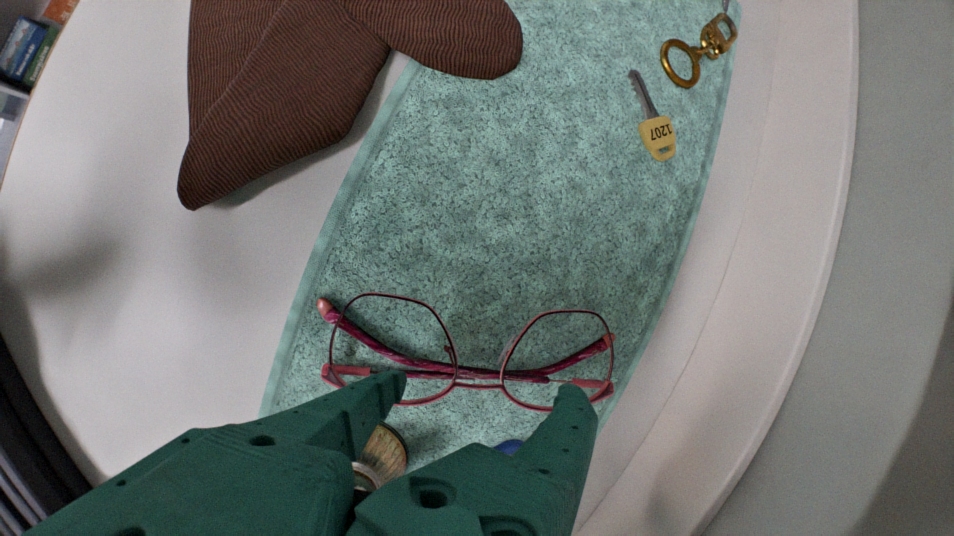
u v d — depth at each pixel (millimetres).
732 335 138
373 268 121
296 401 119
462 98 121
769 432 104
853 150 103
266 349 119
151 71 97
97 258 99
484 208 127
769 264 131
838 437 75
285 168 115
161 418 111
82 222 96
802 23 137
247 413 119
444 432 132
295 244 119
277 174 115
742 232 156
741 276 146
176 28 97
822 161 113
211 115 92
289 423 57
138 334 106
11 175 82
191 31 96
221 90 103
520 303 133
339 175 119
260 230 115
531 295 133
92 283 99
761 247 139
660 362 156
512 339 133
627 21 131
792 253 119
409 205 121
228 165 94
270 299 118
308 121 102
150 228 105
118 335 104
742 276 146
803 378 100
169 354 110
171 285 109
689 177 144
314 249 116
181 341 111
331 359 112
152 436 110
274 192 115
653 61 135
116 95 94
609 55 131
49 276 93
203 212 109
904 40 79
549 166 130
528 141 127
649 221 141
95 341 101
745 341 128
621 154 136
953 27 55
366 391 80
